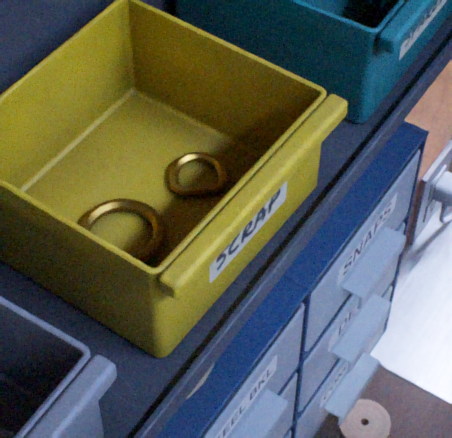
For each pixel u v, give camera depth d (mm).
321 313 780
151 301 506
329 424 1091
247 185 522
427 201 1203
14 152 593
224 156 632
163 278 486
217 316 563
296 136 543
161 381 537
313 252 745
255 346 695
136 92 666
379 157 803
